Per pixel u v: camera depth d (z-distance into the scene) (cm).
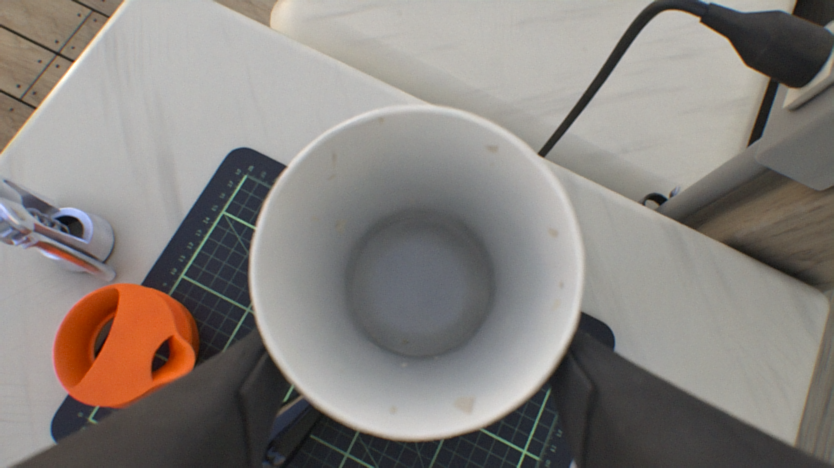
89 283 35.9
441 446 34.5
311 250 13.2
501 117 67.3
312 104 40.7
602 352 10.6
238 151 39.0
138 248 36.8
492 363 12.5
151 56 40.9
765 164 32.6
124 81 40.2
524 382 10.7
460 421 10.5
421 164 13.4
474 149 12.0
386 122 11.4
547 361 10.6
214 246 37.0
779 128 31.5
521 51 69.6
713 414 8.3
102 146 38.7
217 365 10.1
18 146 38.2
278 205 11.1
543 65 69.3
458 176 13.7
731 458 7.2
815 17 168.2
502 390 11.0
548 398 35.8
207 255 36.8
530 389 10.4
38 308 35.3
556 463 34.7
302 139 39.9
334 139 11.2
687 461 7.2
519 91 68.0
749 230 39.3
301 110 40.5
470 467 34.3
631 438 8.1
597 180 67.5
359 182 13.4
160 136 39.1
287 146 39.6
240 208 37.8
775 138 31.4
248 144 39.4
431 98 68.4
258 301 10.6
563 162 67.6
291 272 12.1
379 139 11.9
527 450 34.8
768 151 31.7
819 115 28.0
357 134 11.5
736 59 72.2
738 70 71.7
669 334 37.8
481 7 70.8
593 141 67.0
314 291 13.5
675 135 68.3
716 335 38.1
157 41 41.3
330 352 12.5
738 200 42.8
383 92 41.5
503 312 14.8
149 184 38.1
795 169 31.8
